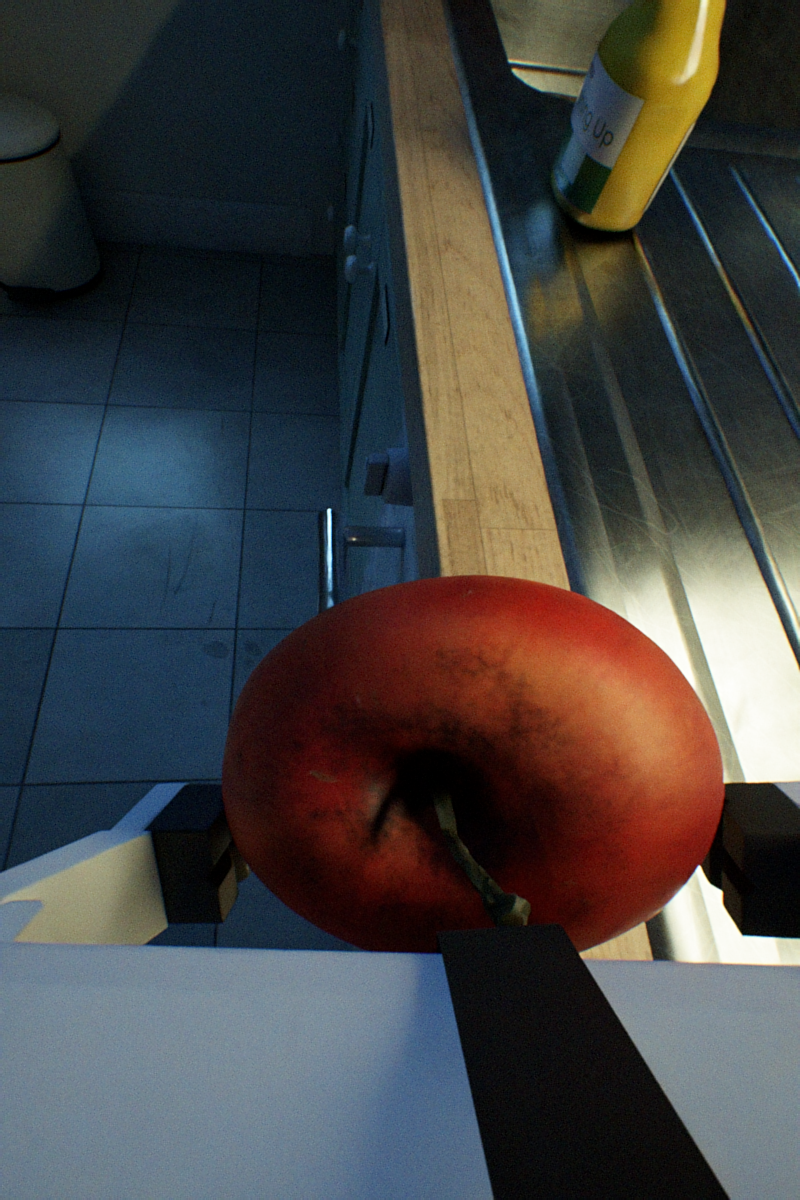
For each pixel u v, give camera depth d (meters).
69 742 1.014
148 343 1.468
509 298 0.309
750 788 0.092
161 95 1.334
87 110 1.355
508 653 0.073
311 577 1.218
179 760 1.022
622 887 0.070
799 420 0.296
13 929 0.069
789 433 0.295
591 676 0.072
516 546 0.239
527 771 0.071
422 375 0.278
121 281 1.560
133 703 1.057
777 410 0.302
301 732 0.077
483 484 0.251
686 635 0.226
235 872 0.101
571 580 0.233
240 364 1.472
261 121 1.391
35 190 1.269
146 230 1.605
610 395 0.283
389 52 0.427
